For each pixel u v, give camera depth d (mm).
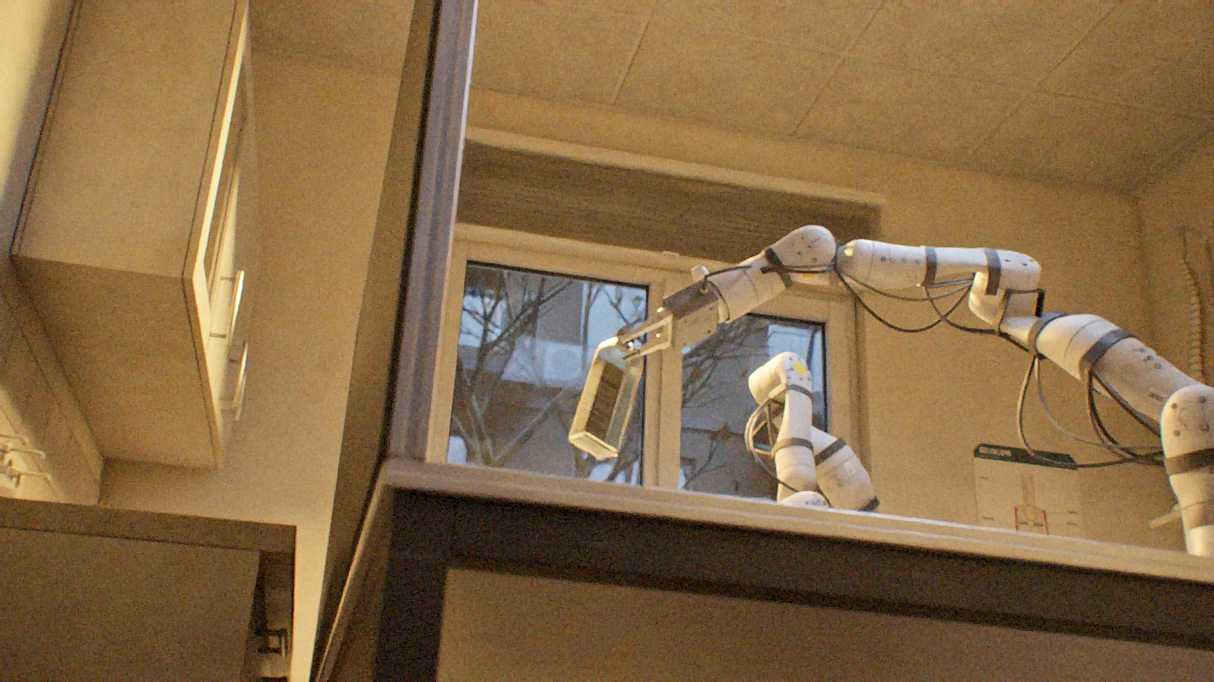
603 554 919
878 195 4042
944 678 1520
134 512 1632
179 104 2334
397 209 1241
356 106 3826
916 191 4156
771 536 955
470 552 896
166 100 2332
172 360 2573
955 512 3738
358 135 3789
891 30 3584
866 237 3994
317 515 3331
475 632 1409
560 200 3806
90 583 1588
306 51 3818
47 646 1551
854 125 4030
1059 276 4148
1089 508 3840
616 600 1212
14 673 1532
